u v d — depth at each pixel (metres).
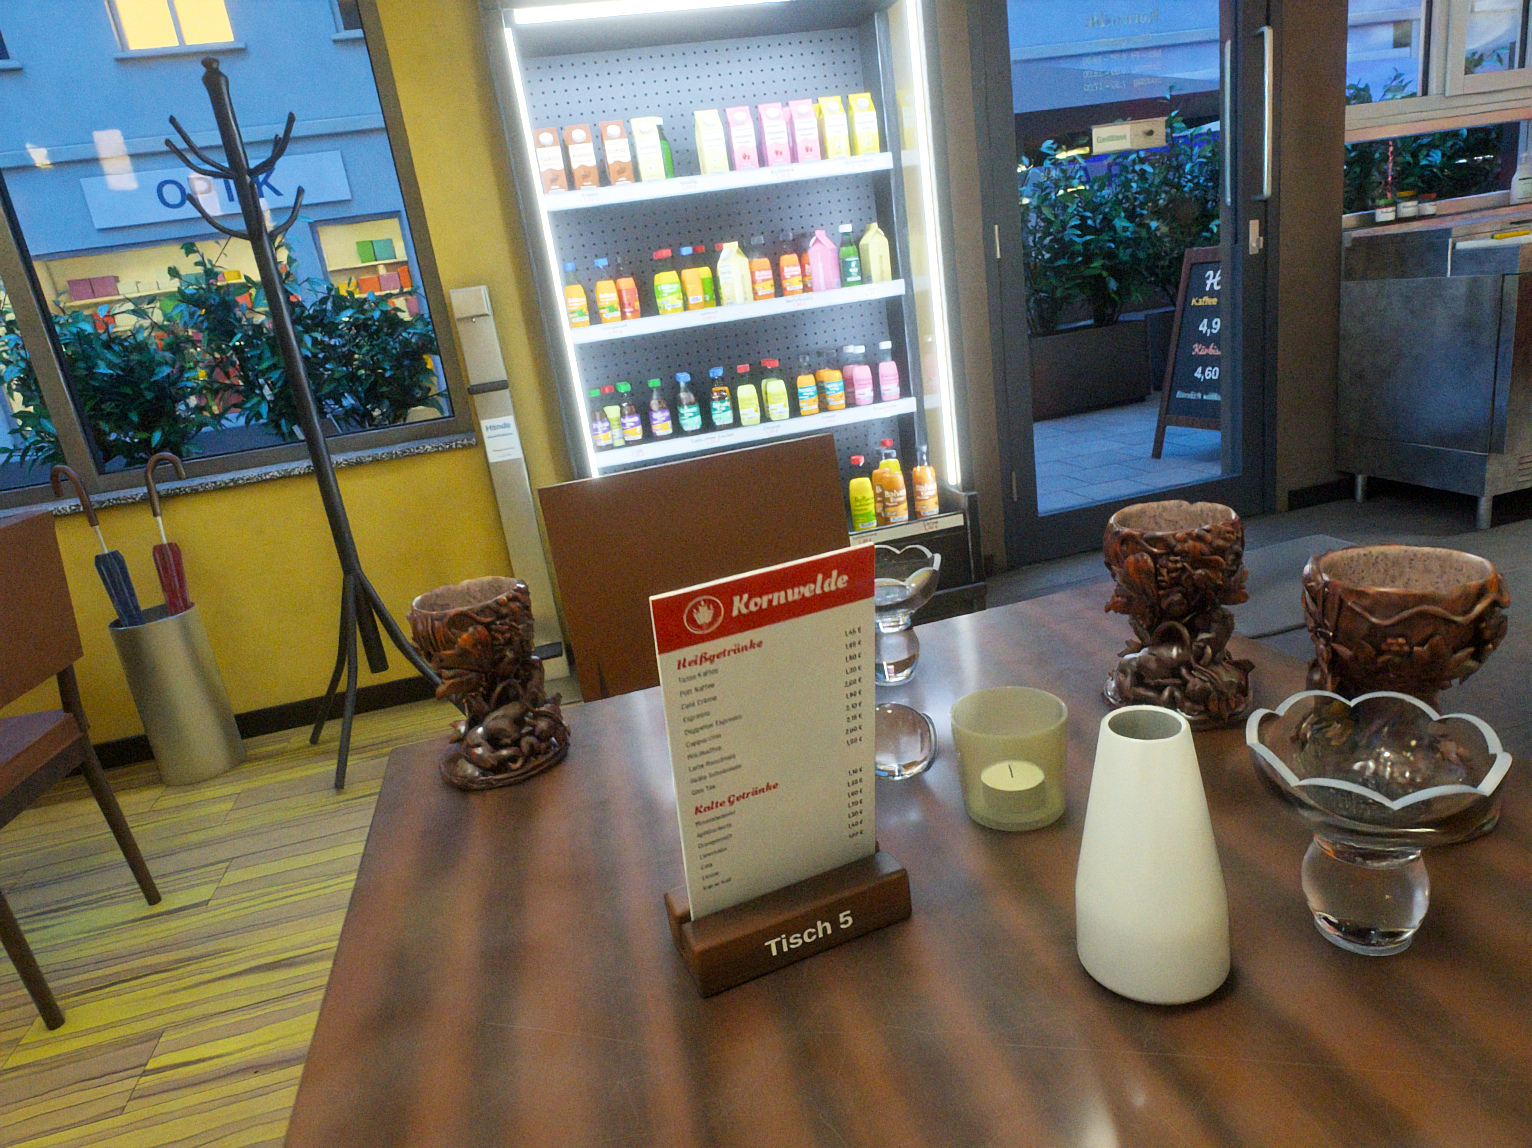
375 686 2.935
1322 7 3.126
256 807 2.429
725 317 2.630
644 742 0.759
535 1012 0.481
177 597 2.631
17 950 1.653
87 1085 1.553
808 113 2.577
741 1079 0.422
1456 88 3.389
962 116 2.936
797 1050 0.433
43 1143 1.447
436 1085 0.444
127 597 2.577
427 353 5.162
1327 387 3.496
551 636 2.931
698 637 0.414
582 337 2.553
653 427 2.702
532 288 2.764
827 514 1.384
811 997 0.464
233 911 1.984
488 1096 0.433
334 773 2.558
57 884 2.195
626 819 0.649
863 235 2.834
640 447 2.663
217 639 2.798
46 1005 1.687
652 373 2.787
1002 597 3.130
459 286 2.717
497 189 2.678
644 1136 0.400
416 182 2.768
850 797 0.495
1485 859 0.491
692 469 1.320
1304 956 0.445
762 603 0.420
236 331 4.753
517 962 0.521
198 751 2.615
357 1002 0.508
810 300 2.674
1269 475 3.532
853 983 0.469
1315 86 3.190
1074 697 0.729
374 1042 0.477
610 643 1.321
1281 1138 0.359
